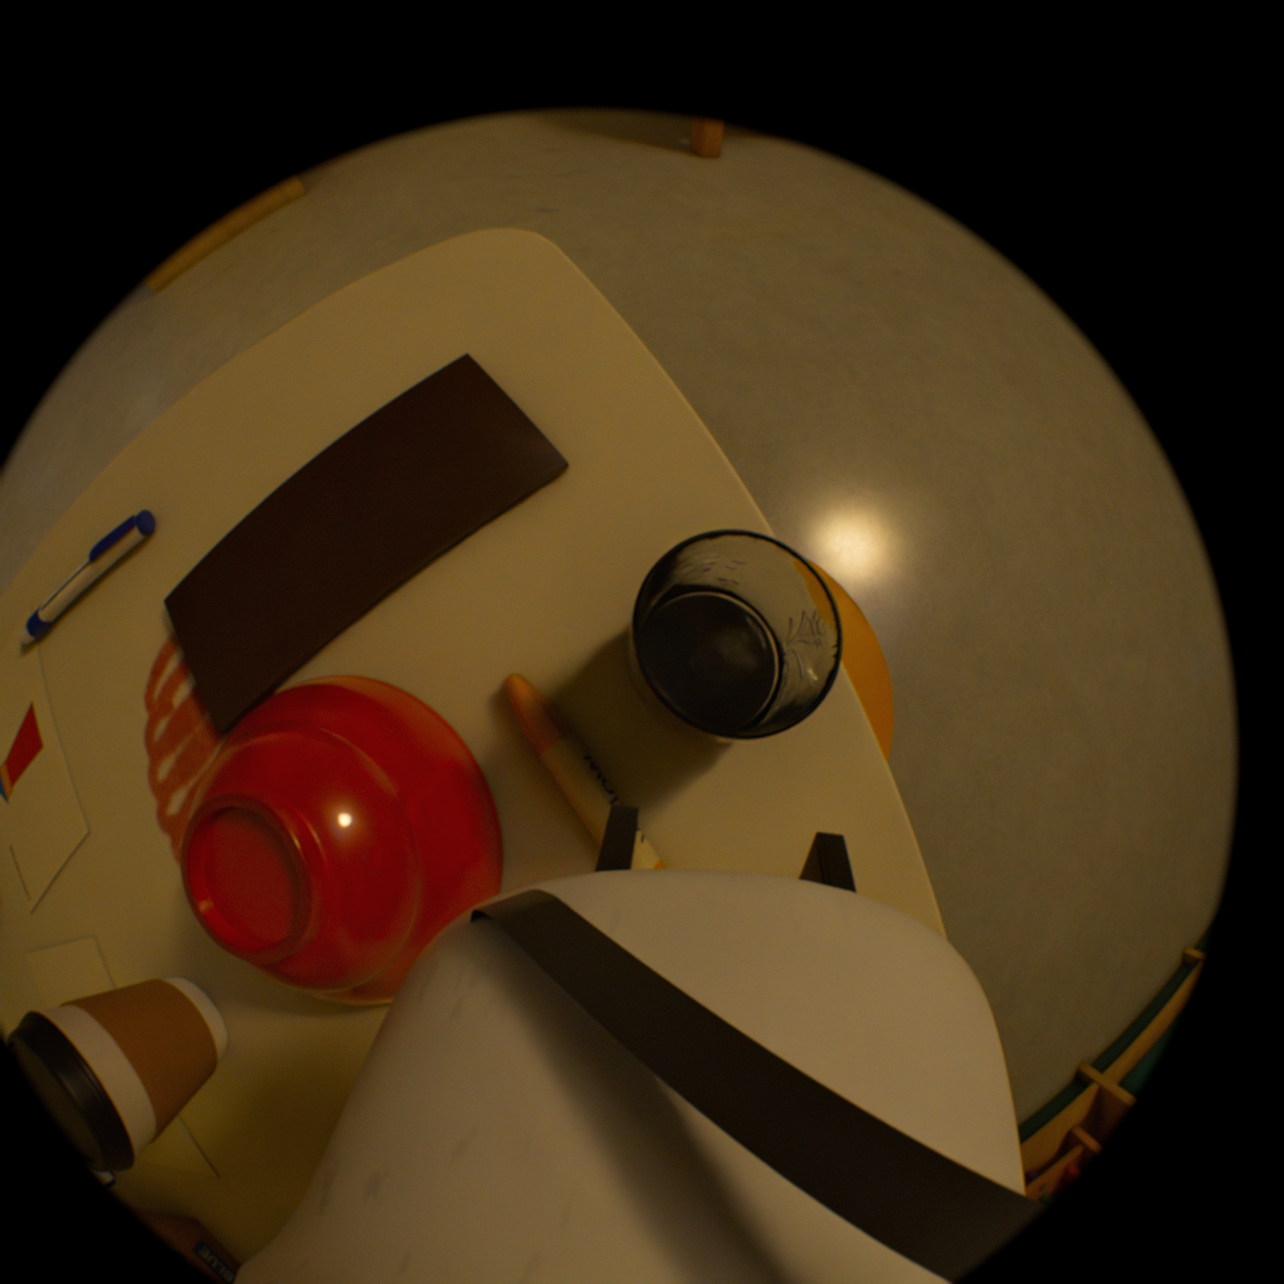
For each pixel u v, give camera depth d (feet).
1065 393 2.202
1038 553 2.253
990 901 2.290
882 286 2.268
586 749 0.640
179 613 0.641
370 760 0.535
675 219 2.327
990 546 2.272
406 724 0.590
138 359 2.525
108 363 2.550
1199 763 2.172
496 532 0.643
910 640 2.306
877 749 0.624
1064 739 2.258
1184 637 2.173
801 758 0.628
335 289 2.433
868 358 2.289
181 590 0.641
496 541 0.643
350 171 2.437
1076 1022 2.247
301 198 2.459
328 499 0.628
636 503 0.634
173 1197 0.693
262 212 2.405
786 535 2.330
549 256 0.636
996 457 2.257
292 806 0.472
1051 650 2.258
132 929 0.678
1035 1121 2.180
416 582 0.648
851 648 1.360
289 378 0.657
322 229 2.443
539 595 0.641
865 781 0.624
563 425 0.638
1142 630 2.206
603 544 0.637
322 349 0.654
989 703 2.285
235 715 0.636
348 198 2.435
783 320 2.310
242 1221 0.682
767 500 2.332
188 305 2.503
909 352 2.273
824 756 0.627
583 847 0.641
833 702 0.626
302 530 0.630
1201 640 2.156
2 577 2.607
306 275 2.446
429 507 0.622
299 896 0.464
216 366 2.477
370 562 0.625
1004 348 2.226
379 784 0.523
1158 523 2.170
